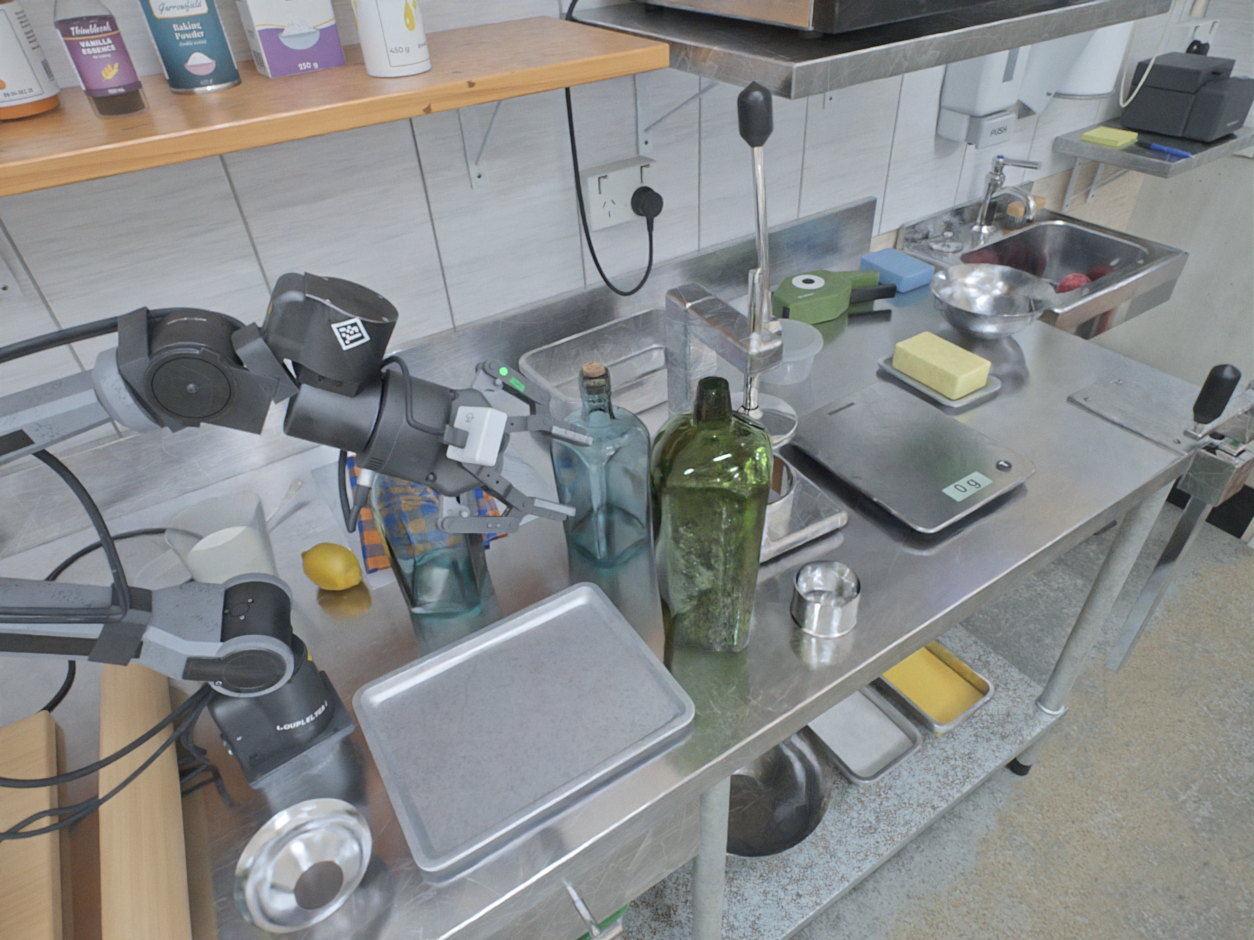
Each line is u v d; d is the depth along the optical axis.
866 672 0.747
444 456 0.574
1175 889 1.409
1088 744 1.640
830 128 1.302
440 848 0.616
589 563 0.859
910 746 1.391
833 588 0.805
